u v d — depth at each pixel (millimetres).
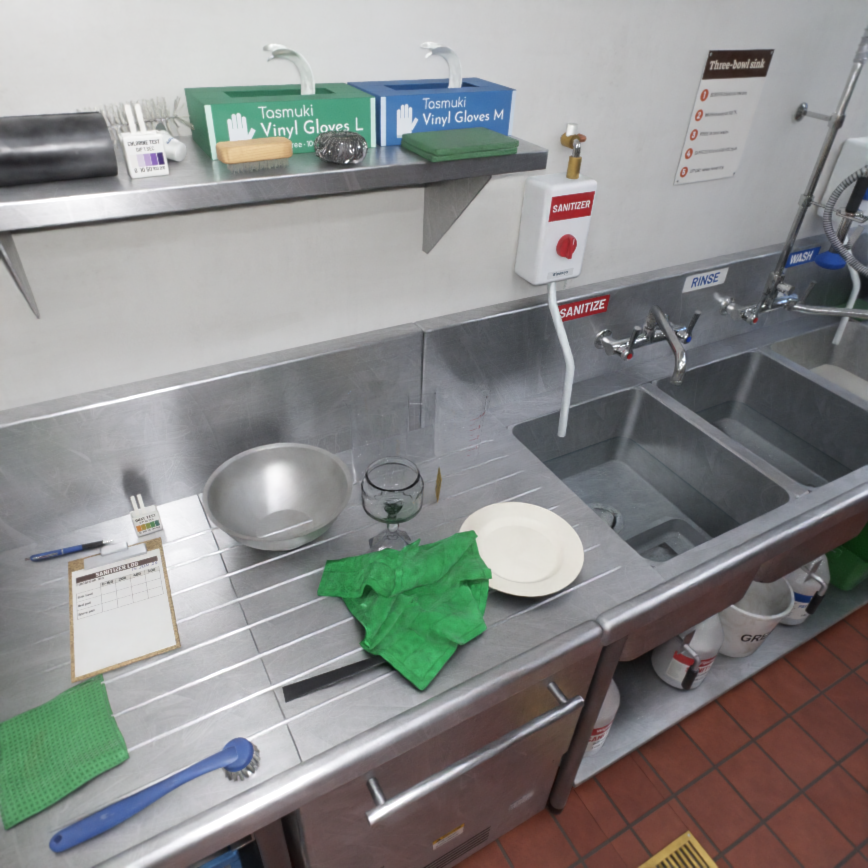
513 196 1318
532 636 1038
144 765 849
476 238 1330
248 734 889
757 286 1839
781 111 1572
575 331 1558
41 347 1027
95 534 1170
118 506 1195
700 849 1618
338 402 1317
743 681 1853
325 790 852
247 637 1012
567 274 1390
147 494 1211
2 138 691
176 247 1046
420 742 915
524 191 1312
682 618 1375
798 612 1954
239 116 847
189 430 1181
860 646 2130
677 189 1542
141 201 757
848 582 2088
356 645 1010
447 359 1401
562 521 1225
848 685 2011
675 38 1303
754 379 1888
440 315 1394
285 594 1082
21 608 1035
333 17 976
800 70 1528
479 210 1296
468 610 1046
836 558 2088
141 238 1012
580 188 1280
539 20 1140
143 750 865
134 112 871
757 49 1421
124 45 870
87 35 845
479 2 1072
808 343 2002
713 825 1665
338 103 897
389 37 1032
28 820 790
